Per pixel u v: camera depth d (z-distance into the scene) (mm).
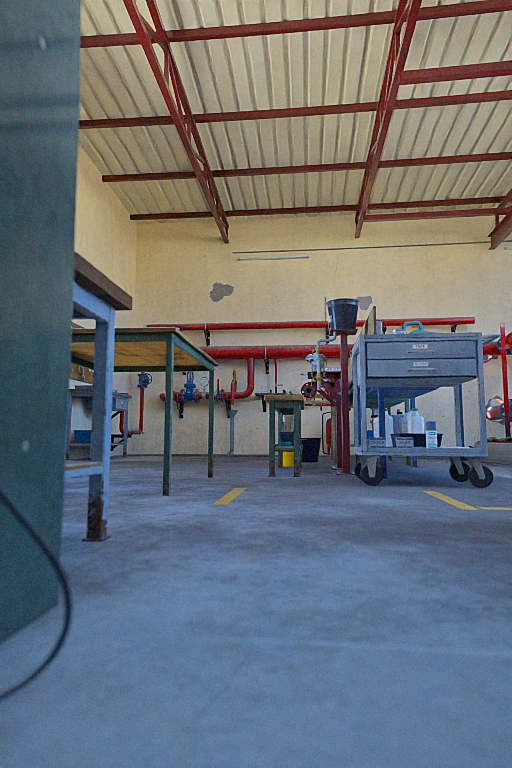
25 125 692
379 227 8033
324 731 441
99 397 1277
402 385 3028
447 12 4478
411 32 4049
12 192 657
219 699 492
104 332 1295
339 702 487
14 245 659
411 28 4011
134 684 522
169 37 4731
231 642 625
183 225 8379
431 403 7643
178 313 8218
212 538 1262
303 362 7915
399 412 4276
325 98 5606
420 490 2462
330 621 697
